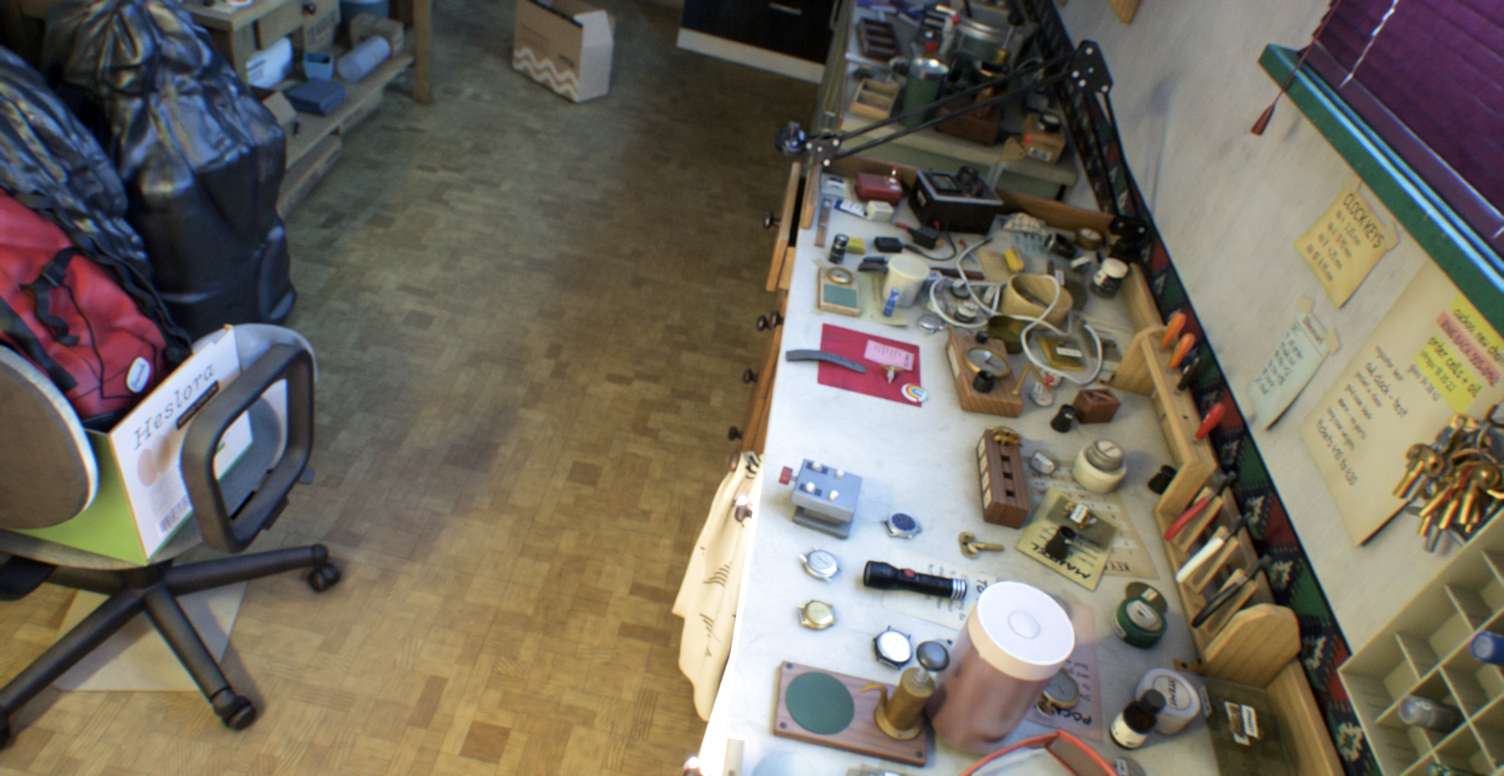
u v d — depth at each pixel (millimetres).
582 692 1961
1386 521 1036
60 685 1753
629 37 4813
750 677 996
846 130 2308
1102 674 1095
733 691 979
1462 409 966
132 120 1986
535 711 1908
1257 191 1468
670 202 3602
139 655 1827
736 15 4695
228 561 1883
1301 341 1263
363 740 1792
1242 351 1403
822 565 1118
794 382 1397
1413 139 1073
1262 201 1446
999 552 1213
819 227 1769
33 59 2483
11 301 1265
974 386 1420
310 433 1675
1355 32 1231
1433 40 1078
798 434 1310
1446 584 891
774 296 3249
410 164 3430
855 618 1084
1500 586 870
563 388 2669
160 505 1424
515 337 2798
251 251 2386
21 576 1461
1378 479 1057
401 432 2415
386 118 3655
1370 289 1152
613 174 3679
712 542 1546
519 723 1881
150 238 2076
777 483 1227
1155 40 2032
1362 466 1088
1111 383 1554
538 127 3854
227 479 1595
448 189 3352
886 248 1743
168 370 1466
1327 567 1112
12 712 1624
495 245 3144
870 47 2709
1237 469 1344
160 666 1819
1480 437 884
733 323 3078
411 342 2687
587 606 2125
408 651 1952
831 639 1055
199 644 1745
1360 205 1207
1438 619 920
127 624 1870
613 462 2486
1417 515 935
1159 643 1149
